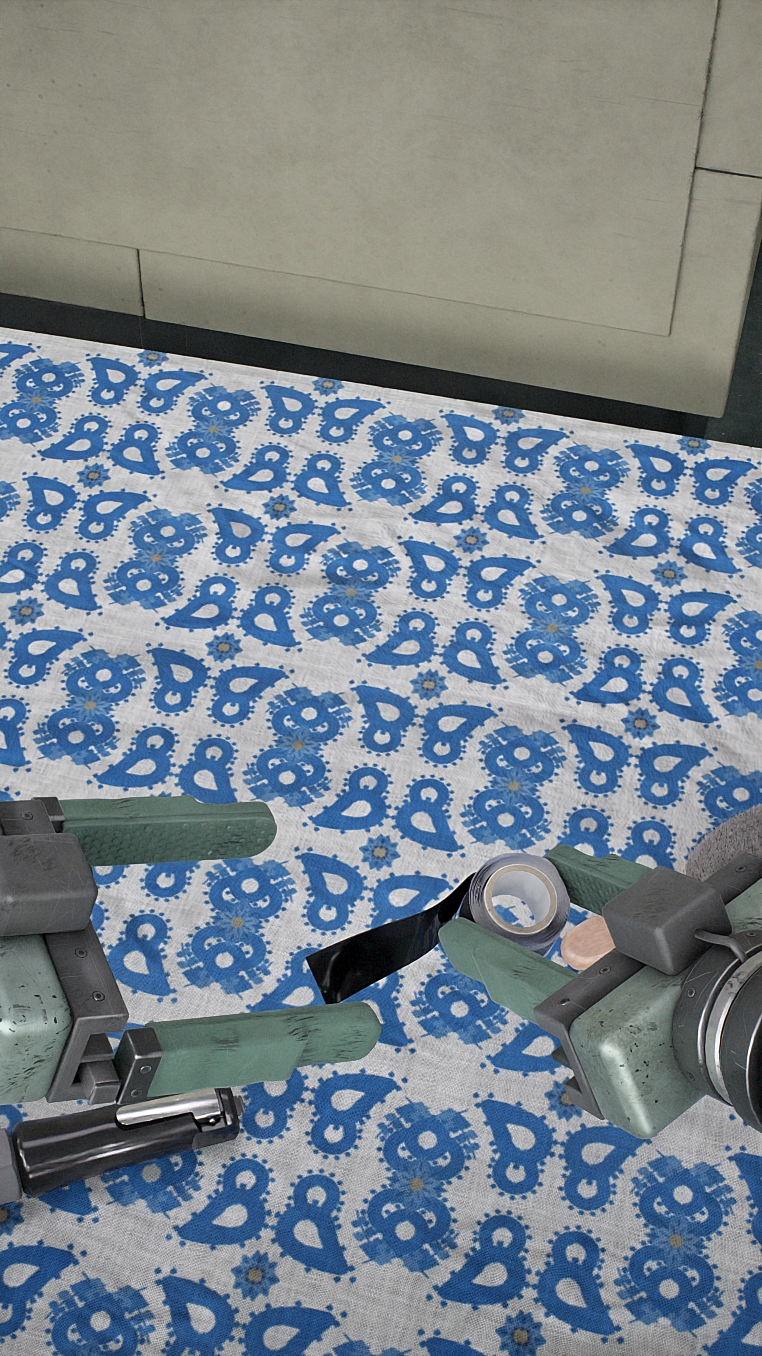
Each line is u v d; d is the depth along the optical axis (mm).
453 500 1300
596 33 1255
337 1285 930
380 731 1164
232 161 1405
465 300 1444
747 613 1232
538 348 1464
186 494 1302
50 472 1316
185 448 1333
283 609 1231
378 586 1246
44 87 1399
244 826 798
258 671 1196
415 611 1231
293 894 1084
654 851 1106
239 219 1442
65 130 1423
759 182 1310
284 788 1134
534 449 1336
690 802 1130
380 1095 999
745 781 1141
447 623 1224
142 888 1086
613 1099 690
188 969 1050
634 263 1380
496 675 1195
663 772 1145
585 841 1110
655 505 1299
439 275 1433
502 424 1353
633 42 1253
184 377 1384
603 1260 939
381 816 1121
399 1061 1013
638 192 1336
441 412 1361
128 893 1083
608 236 1369
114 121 1406
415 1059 1014
